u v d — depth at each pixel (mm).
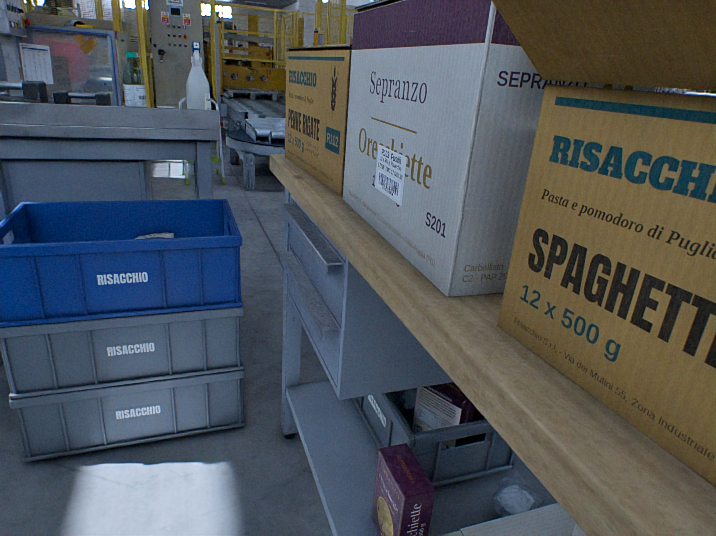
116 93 3009
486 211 477
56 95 1476
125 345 1317
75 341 1269
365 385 923
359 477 1126
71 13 5914
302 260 1130
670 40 253
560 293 378
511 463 1160
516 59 428
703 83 263
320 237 959
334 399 1386
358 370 904
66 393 1302
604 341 344
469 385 406
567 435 317
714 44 237
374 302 859
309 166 1029
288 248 1267
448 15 471
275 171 1171
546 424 326
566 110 358
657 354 309
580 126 347
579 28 294
